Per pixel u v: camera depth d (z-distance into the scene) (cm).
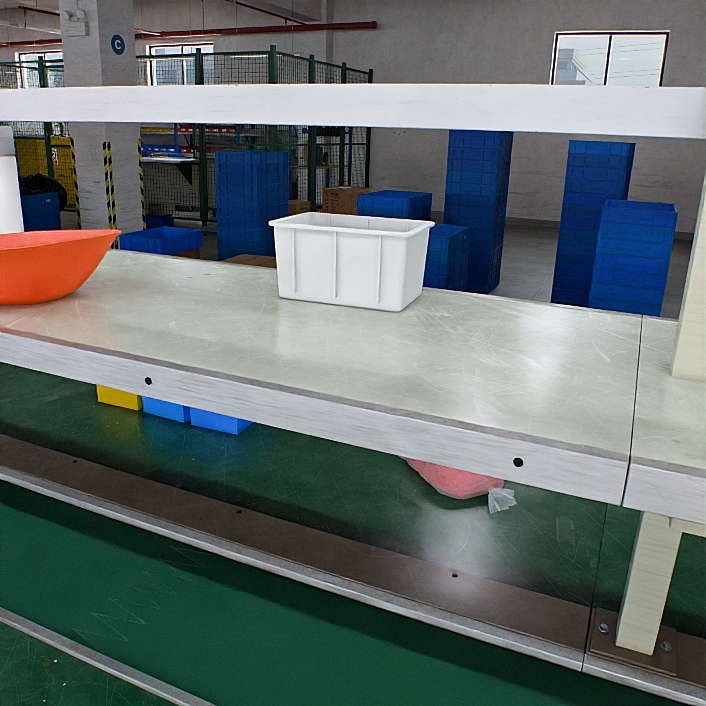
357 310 81.0
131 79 656.9
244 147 820.1
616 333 74.7
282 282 84.5
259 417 56.7
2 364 155.0
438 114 67.7
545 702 66.1
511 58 932.6
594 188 471.0
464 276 485.4
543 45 910.3
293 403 54.8
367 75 1026.8
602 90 60.7
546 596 80.0
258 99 75.7
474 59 954.0
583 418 51.7
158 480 106.3
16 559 85.5
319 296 83.2
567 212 484.0
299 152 1086.6
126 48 643.6
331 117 72.6
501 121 65.3
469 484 103.7
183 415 126.9
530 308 84.4
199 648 72.0
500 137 505.7
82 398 137.2
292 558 86.1
